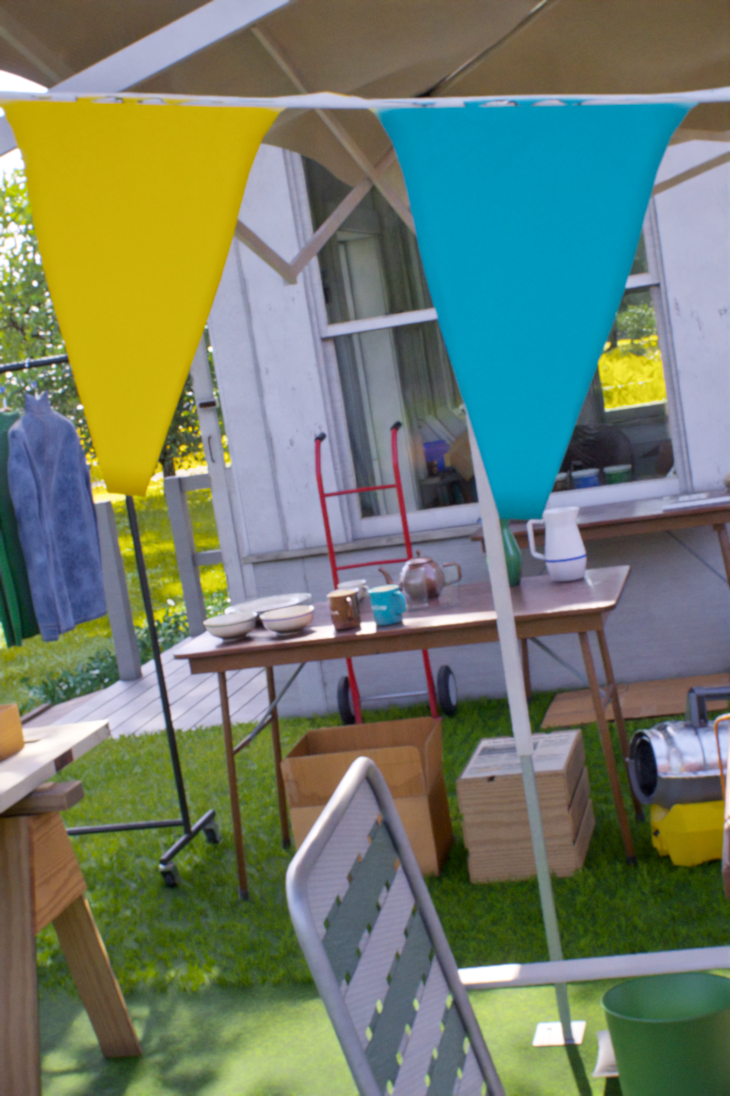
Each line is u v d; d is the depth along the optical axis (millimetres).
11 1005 3263
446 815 4810
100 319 862
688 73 3128
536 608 4320
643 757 4467
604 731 4379
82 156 850
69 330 867
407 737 4870
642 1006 2982
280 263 2021
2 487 4811
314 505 6679
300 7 2080
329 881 1806
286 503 6704
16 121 856
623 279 798
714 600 6391
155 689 8015
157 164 842
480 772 4507
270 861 4920
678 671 6466
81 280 861
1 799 3203
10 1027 3256
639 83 3136
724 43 2963
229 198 836
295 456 6665
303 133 2612
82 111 847
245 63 2191
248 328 6645
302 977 3977
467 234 812
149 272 852
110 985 3619
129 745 6844
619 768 5364
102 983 3620
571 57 3094
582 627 4259
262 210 6537
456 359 823
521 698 3334
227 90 2220
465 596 4695
